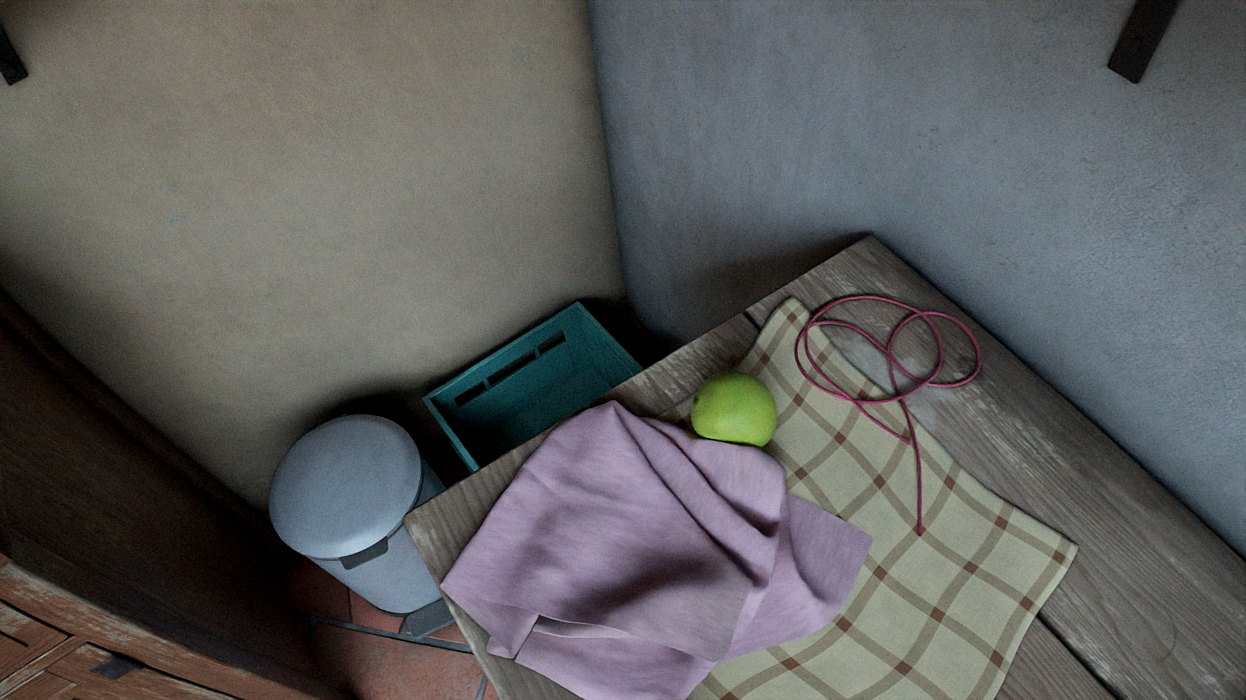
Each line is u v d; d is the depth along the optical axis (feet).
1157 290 1.700
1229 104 1.341
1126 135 1.569
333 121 3.026
